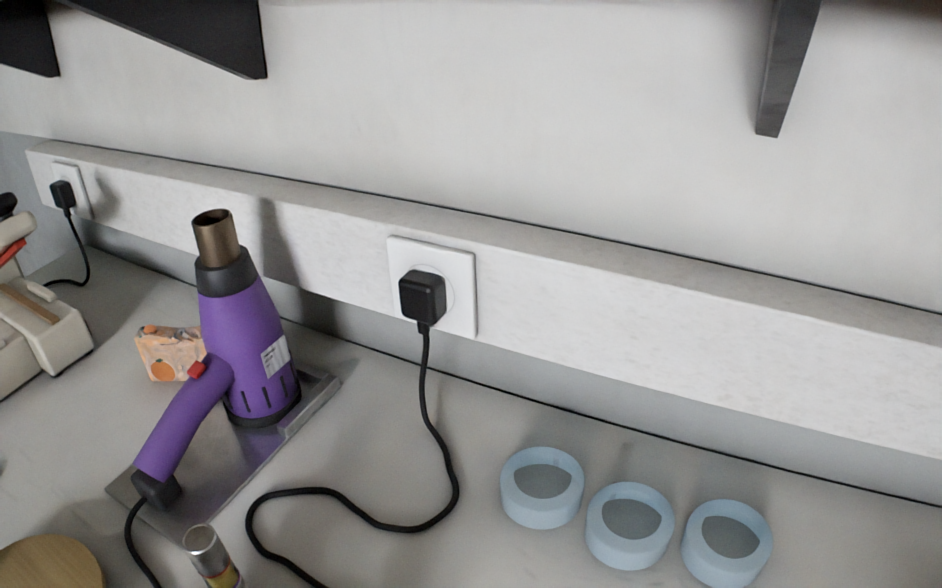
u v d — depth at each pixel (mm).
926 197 347
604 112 428
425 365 533
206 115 620
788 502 471
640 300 429
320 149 567
